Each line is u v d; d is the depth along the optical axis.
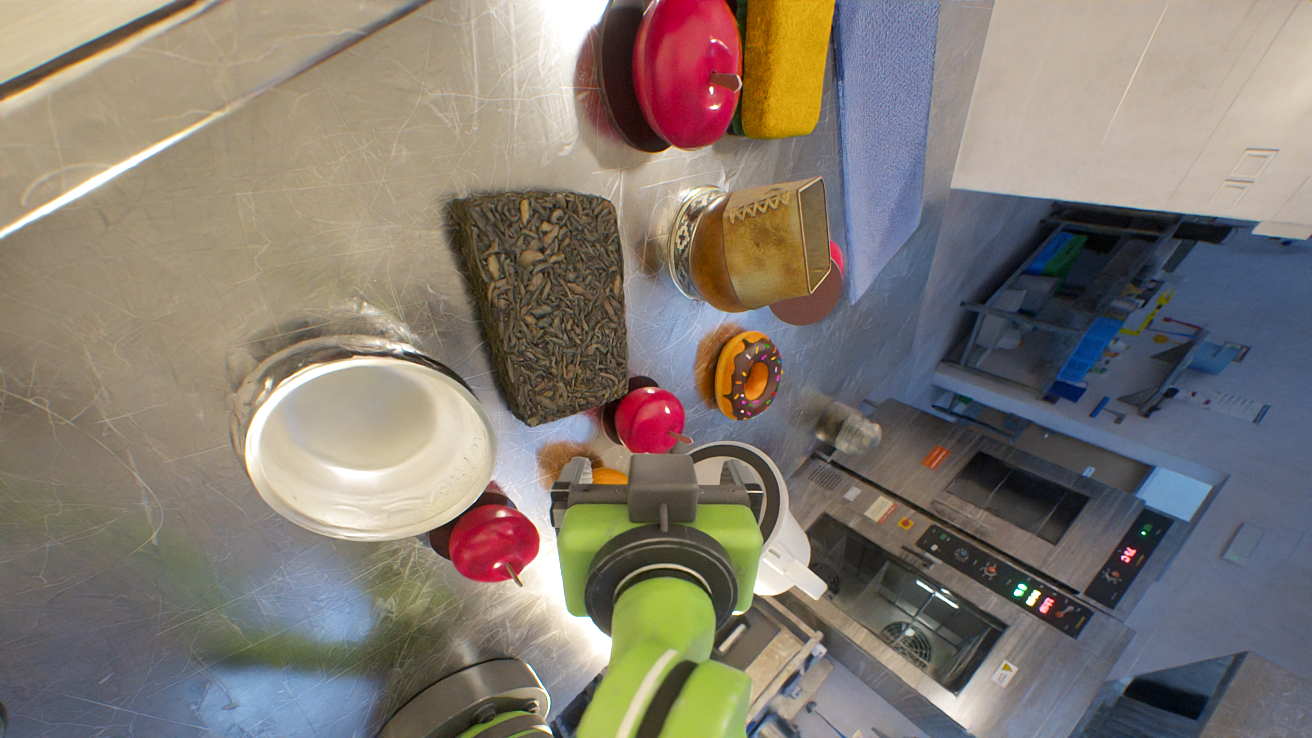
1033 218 3.421
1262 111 1.368
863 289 0.562
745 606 0.206
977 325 3.369
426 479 0.289
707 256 0.308
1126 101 1.546
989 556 2.199
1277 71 1.301
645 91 0.232
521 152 0.237
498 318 0.254
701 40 0.216
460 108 0.210
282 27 0.132
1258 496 2.695
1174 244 3.070
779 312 0.429
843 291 0.541
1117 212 3.302
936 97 0.456
